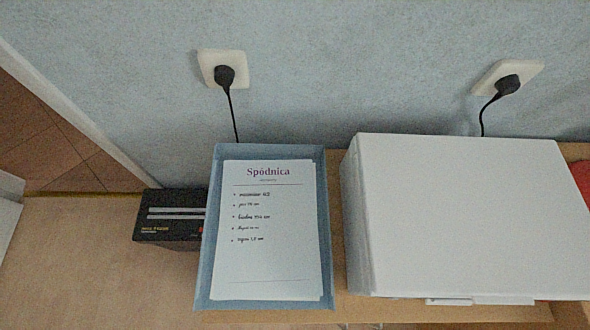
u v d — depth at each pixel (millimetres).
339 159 706
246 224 553
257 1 381
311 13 398
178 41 442
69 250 1215
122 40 440
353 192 538
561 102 588
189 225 917
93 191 1338
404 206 471
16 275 1162
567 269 437
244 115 630
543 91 555
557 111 617
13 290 1137
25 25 415
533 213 476
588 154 675
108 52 462
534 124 666
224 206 567
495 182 500
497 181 501
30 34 430
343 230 611
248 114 626
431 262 432
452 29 422
